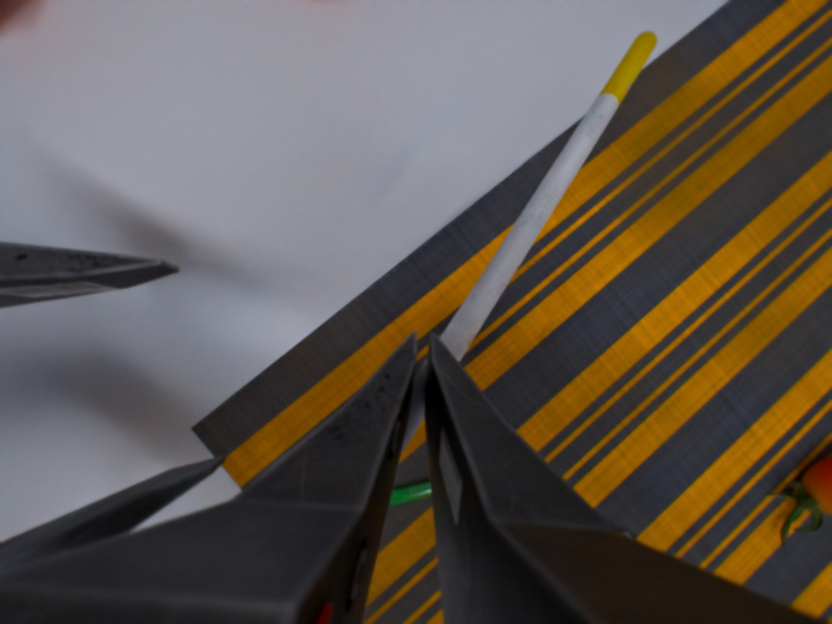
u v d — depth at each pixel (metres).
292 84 0.199
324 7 0.203
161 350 0.186
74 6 0.192
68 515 0.093
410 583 0.186
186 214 0.190
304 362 0.188
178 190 0.191
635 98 0.211
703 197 0.211
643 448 0.199
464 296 0.196
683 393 0.203
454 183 0.203
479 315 0.102
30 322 0.181
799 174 0.217
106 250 0.186
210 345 0.188
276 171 0.195
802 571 0.203
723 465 0.203
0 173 0.184
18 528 0.176
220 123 0.194
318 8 0.202
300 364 0.187
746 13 0.220
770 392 0.207
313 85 0.200
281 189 0.195
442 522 0.070
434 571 0.187
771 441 0.206
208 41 0.196
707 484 0.201
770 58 0.220
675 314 0.205
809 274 0.214
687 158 0.211
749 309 0.209
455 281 0.196
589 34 0.215
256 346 0.189
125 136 0.190
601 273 0.203
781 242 0.213
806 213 0.216
